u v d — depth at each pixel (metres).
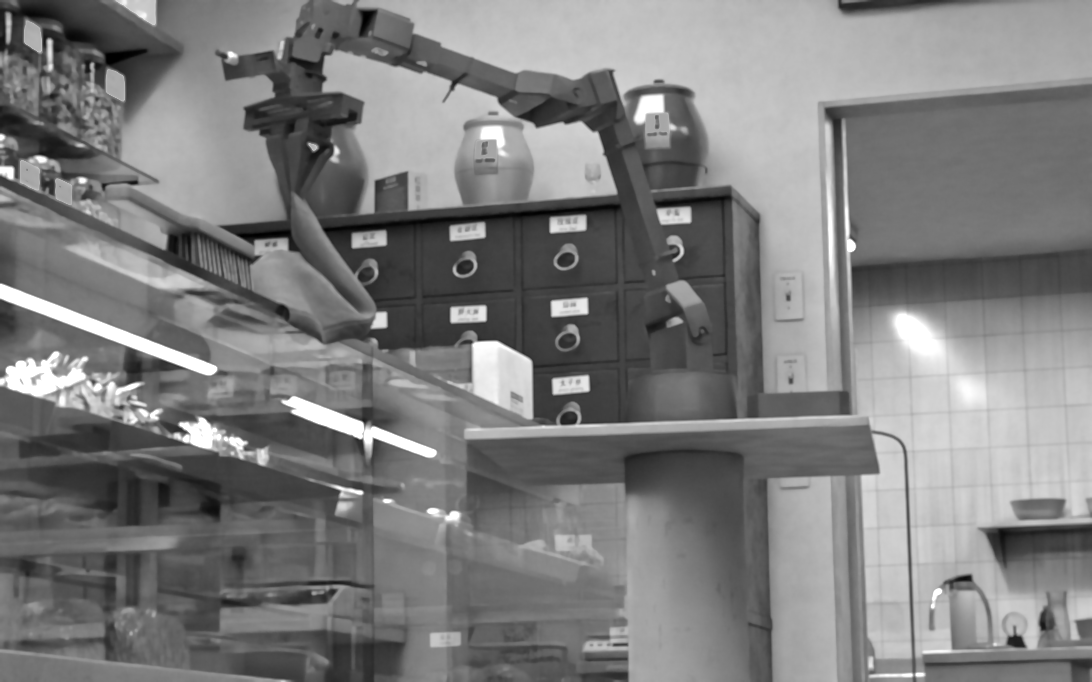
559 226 6.171
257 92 6.784
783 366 6.273
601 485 6.041
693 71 6.463
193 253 2.622
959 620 8.296
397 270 6.268
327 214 6.424
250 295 2.741
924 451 10.682
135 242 6.810
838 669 6.123
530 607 6.040
